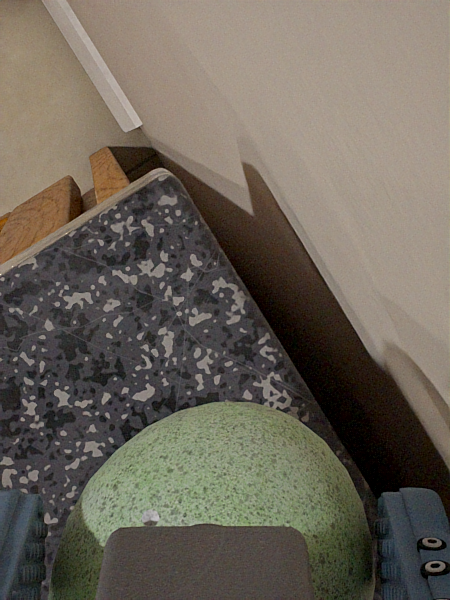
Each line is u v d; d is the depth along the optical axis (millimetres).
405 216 215
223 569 166
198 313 365
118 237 360
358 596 246
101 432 367
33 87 1249
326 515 243
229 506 237
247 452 244
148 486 242
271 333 369
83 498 254
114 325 363
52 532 369
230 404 259
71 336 362
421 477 518
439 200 183
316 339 629
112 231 360
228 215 714
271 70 258
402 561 225
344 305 400
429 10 134
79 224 366
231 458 243
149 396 367
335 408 875
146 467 245
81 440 367
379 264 276
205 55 354
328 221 315
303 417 372
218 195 691
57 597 247
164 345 365
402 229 225
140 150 1267
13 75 1246
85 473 368
